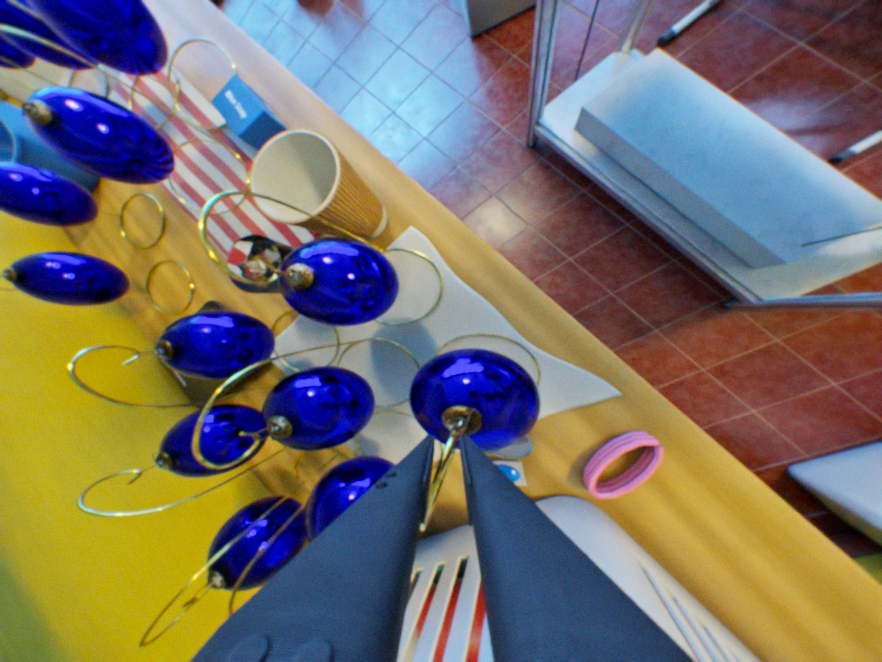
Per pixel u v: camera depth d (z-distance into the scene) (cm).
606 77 82.8
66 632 24.2
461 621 20.7
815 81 79.3
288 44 132.6
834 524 89.4
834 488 78.6
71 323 42.7
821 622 23.3
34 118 22.3
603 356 26.1
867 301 54.0
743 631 25.1
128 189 45.8
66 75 47.5
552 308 27.1
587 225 101.7
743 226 69.5
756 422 92.7
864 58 75.9
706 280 92.5
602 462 25.4
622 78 73.8
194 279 43.2
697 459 24.7
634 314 100.3
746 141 67.5
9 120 40.1
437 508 34.0
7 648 22.1
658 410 25.2
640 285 98.6
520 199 107.9
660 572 24.2
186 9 37.3
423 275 30.9
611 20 92.4
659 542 26.5
